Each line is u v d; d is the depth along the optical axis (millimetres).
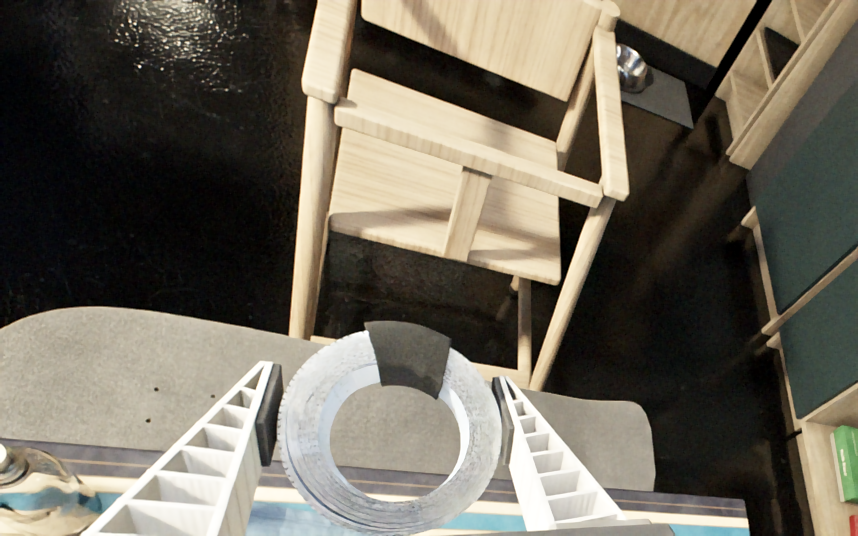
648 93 2079
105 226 1085
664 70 2194
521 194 927
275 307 1183
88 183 1098
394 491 458
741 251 2008
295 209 1280
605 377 1527
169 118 1217
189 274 1126
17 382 593
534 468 148
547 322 1501
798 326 1730
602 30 830
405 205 815
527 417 169
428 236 815
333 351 154
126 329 663
